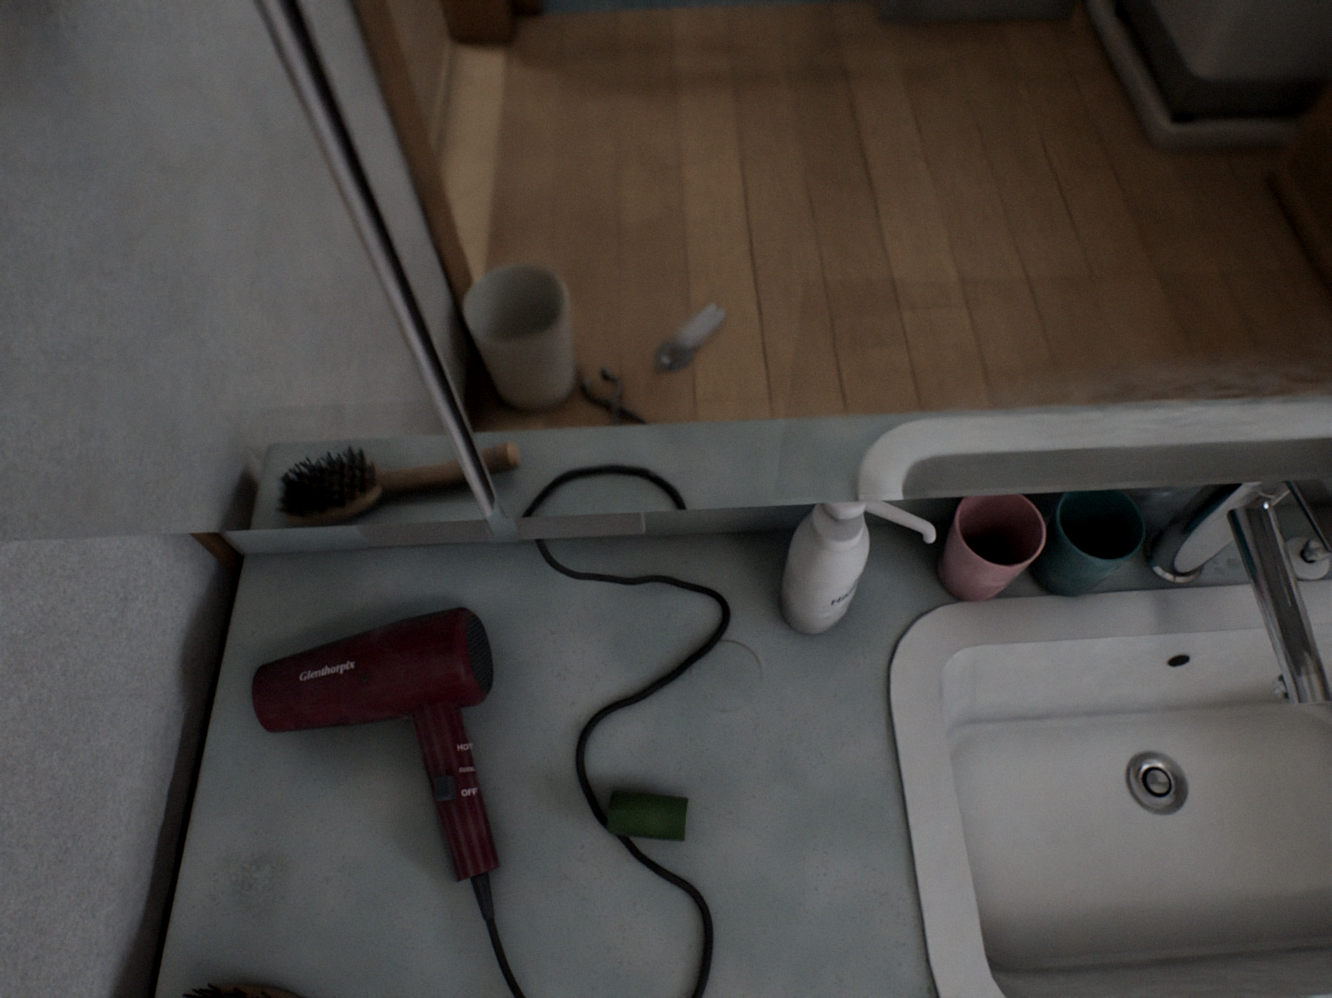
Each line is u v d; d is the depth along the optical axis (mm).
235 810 687
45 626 577
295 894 656
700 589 768
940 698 764
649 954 634
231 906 652
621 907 650
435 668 661
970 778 828
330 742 713
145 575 693
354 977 628
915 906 646
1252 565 647
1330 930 755
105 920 619
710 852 668
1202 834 798
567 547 797
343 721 679
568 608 768
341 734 716
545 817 682
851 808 682
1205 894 773
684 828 647
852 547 661
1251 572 647
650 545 797
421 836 676
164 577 719
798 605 707
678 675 732
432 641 667
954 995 613
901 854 665
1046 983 701
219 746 712
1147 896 773
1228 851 790
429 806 687
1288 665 614
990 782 826
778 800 686
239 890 658
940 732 706
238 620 766
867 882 655
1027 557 717
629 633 756
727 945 636
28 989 541
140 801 669
